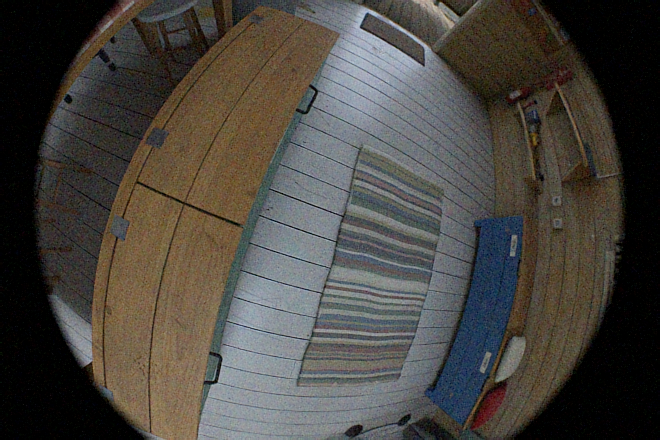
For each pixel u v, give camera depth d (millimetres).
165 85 714
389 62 1244
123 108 619
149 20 333
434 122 1292
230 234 376
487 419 516
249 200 398
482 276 1070
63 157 450
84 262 476
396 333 956
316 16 1098
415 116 1225
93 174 541
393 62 1261
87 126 524
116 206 287
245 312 741
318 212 909
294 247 852
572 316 525
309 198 903
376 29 1273
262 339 743
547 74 943
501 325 782
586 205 632
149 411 211
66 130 454
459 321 1152
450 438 712
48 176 394
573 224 711
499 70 1349
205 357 311
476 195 1362
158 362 265
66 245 434
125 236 290
